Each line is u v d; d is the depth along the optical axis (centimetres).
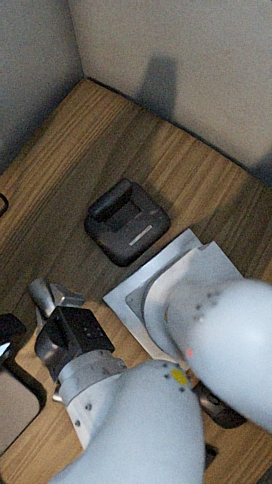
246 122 36.0
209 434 37.7
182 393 18.4
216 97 35.1
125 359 39.5
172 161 43.8
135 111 45.1
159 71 36.8
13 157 46.5
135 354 39.6
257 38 22.6
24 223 42.2
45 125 44.7
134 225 39.3
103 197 35.7
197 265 32.4
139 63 37.4
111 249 38.8
